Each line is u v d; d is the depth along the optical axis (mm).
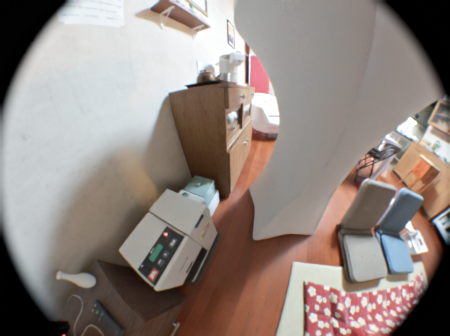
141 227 341
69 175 177
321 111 200
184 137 678
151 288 292
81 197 222
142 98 388
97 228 277
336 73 111
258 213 705
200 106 497
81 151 211
